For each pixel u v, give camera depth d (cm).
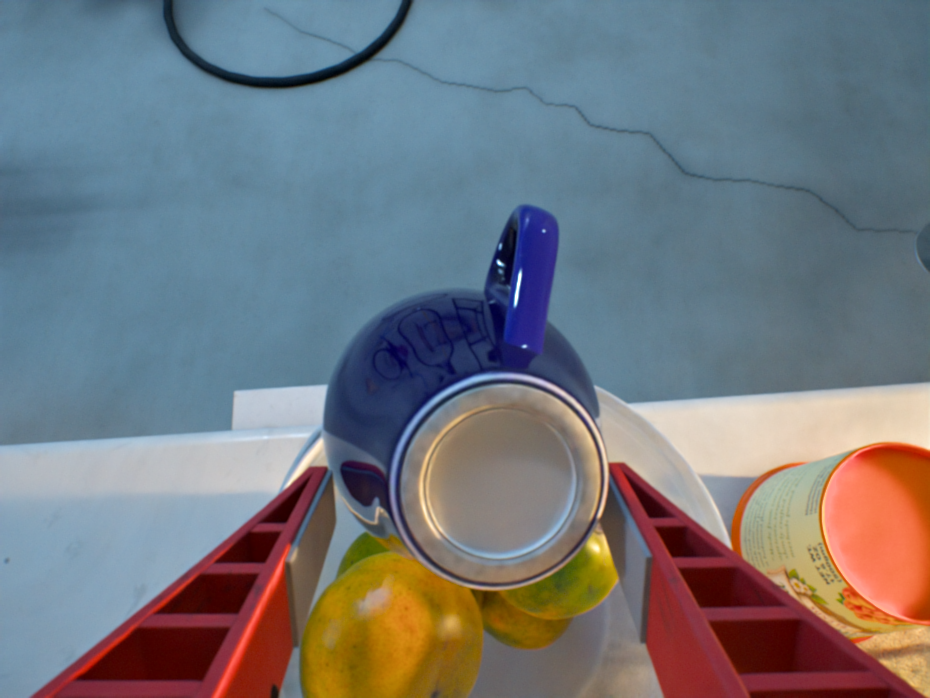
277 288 149.7
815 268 149.3
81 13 182.0
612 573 32.8
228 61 174.5
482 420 11.5
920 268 148.8
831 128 163.3
